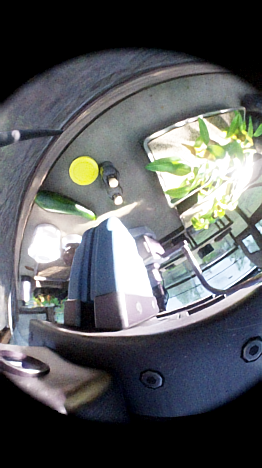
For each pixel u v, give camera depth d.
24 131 0.062
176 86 0.063
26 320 1.480
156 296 0.375
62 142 0.107
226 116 0.092
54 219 0.272
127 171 0.245
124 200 0.329
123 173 0.246
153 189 0.326
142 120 0.138
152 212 0.432
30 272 0.449
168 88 0.070
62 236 0.346
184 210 0.408
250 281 0.180
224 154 0.124
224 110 0.073
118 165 0.220
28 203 0.159
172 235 0.670
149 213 0.431
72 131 0.099
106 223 0.051
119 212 0.367
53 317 1.251
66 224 0.310
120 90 0.061
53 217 0.264
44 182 0.170
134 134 0.164
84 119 0.090
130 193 0.314
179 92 0.077
